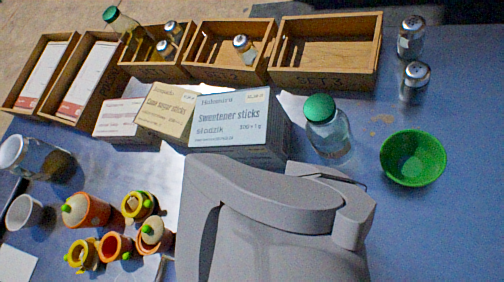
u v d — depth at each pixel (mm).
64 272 647
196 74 684
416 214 437
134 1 2616
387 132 496
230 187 132
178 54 674
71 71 870
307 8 1829
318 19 566
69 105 828
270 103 461
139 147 699
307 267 92
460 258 398
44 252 691
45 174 715
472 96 466
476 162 432
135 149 701
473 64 483
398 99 509
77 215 586
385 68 539
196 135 481
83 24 2808
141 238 554
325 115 375
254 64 578
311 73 529
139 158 686
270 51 619
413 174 454
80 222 589
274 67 558
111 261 561
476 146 439
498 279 376
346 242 112
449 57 502
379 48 529
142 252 537
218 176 141
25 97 920
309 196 129
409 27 466
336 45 587
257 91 467
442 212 425
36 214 702
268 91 460
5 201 782
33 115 834
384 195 463
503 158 421
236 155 495
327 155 456
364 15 526
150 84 766
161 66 693
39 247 703
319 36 611
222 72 627
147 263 577
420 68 435
